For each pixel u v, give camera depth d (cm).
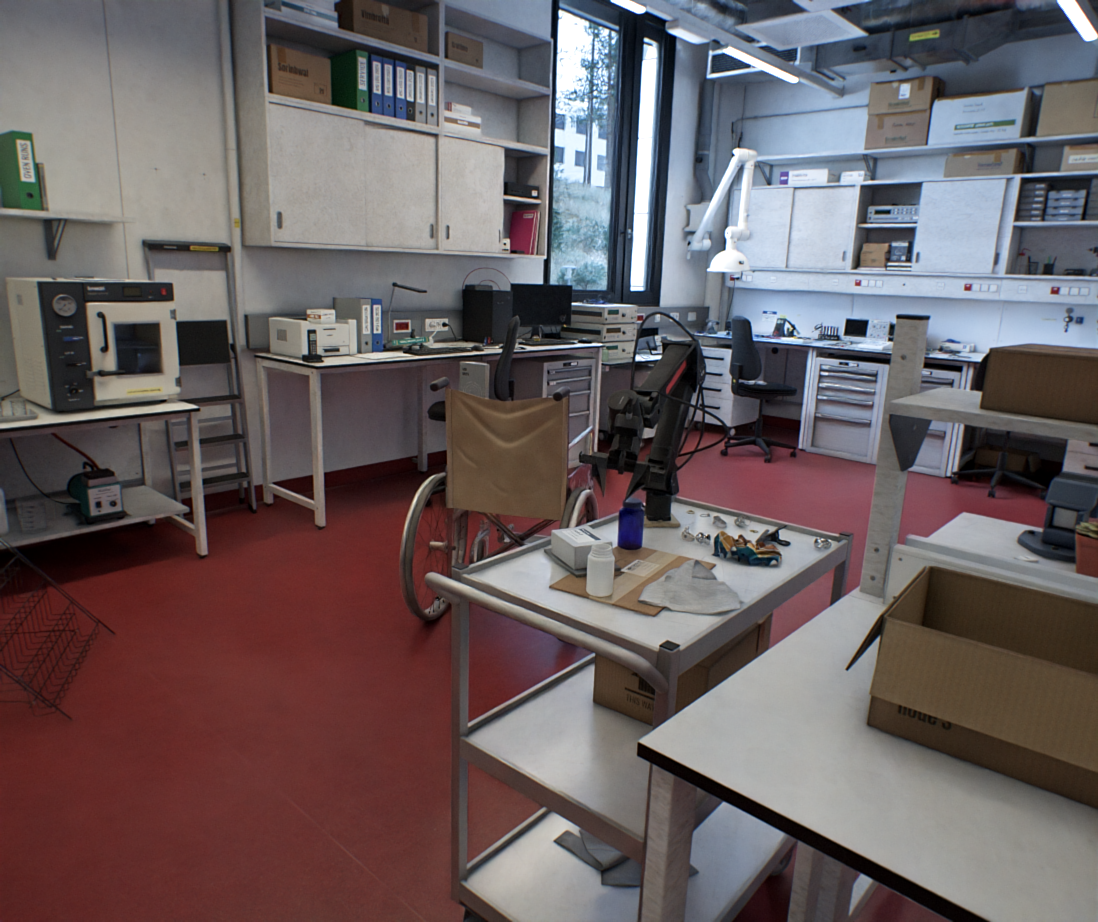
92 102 370.9
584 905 157.0
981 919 64.9
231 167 420.8
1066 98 545.2
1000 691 80.9
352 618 321.7
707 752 86.4
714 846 174.6
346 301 464.6
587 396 581.7
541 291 578.1
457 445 307.2
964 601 103.5
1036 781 81.8
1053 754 77.4
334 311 447.5
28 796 208.6
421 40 460.3
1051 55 575.1
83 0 360.9
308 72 414.9
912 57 572.0
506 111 558.6
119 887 179.4
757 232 719.3
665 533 175.4
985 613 102.1
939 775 83.5
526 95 550.3
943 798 79.7
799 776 82.6
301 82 412.9
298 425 485.1
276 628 310.3
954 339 638.5
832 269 677.3
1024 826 76.0
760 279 727.1
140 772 219.9
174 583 349.6
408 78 460.1
